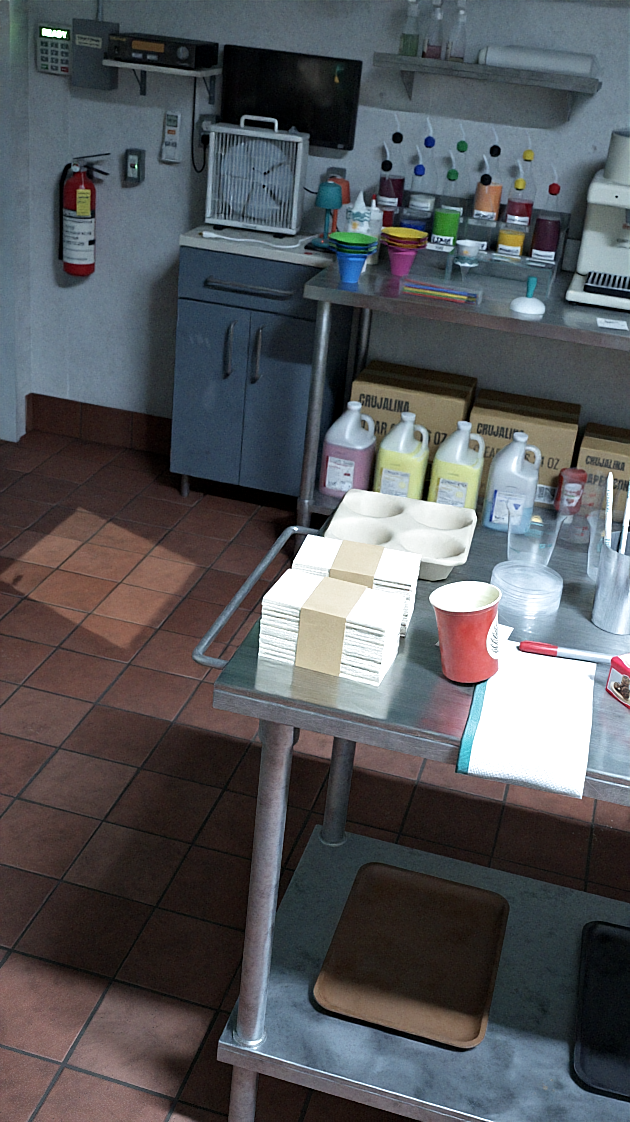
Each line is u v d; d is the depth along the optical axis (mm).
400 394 3834
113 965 2284
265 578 3749
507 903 2120
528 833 2753
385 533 1869
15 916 2371
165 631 3403
